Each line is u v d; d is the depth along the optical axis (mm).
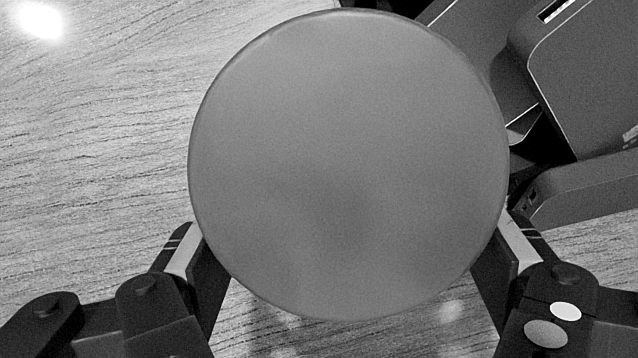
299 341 306
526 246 102
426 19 190
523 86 209
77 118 302
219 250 109
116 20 297
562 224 284
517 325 71
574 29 158
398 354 304
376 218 107
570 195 232
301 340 306
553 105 190
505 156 103
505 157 103
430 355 304
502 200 105
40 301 90
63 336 86
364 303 112
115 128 301
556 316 79
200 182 105
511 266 97
